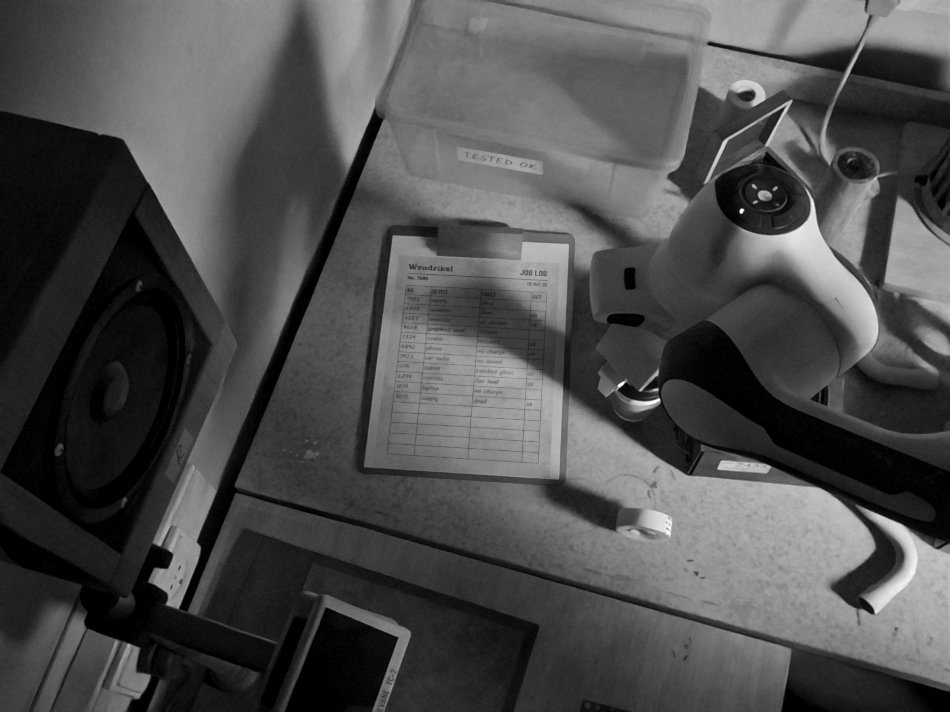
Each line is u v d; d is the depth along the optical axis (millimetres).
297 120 1074
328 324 1191
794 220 742
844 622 1031
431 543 1089
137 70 738
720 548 1067
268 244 1084
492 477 1104
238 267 1019
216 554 1080
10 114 457
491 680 1003
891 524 1051
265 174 1026
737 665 1017
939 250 1186
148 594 700
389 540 1081
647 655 1024
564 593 1052
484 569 1065
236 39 883
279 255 1126
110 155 446
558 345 1166
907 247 1189
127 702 941
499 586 1057
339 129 1216
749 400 715
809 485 1083
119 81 718
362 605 1037
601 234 1230
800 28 1248
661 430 1123
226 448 1118
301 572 1055
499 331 1175
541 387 1145
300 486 1109
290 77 1025
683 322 863
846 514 1078
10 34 592
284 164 1070
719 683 1011
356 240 1237
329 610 664
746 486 1094
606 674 1017
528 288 1198
